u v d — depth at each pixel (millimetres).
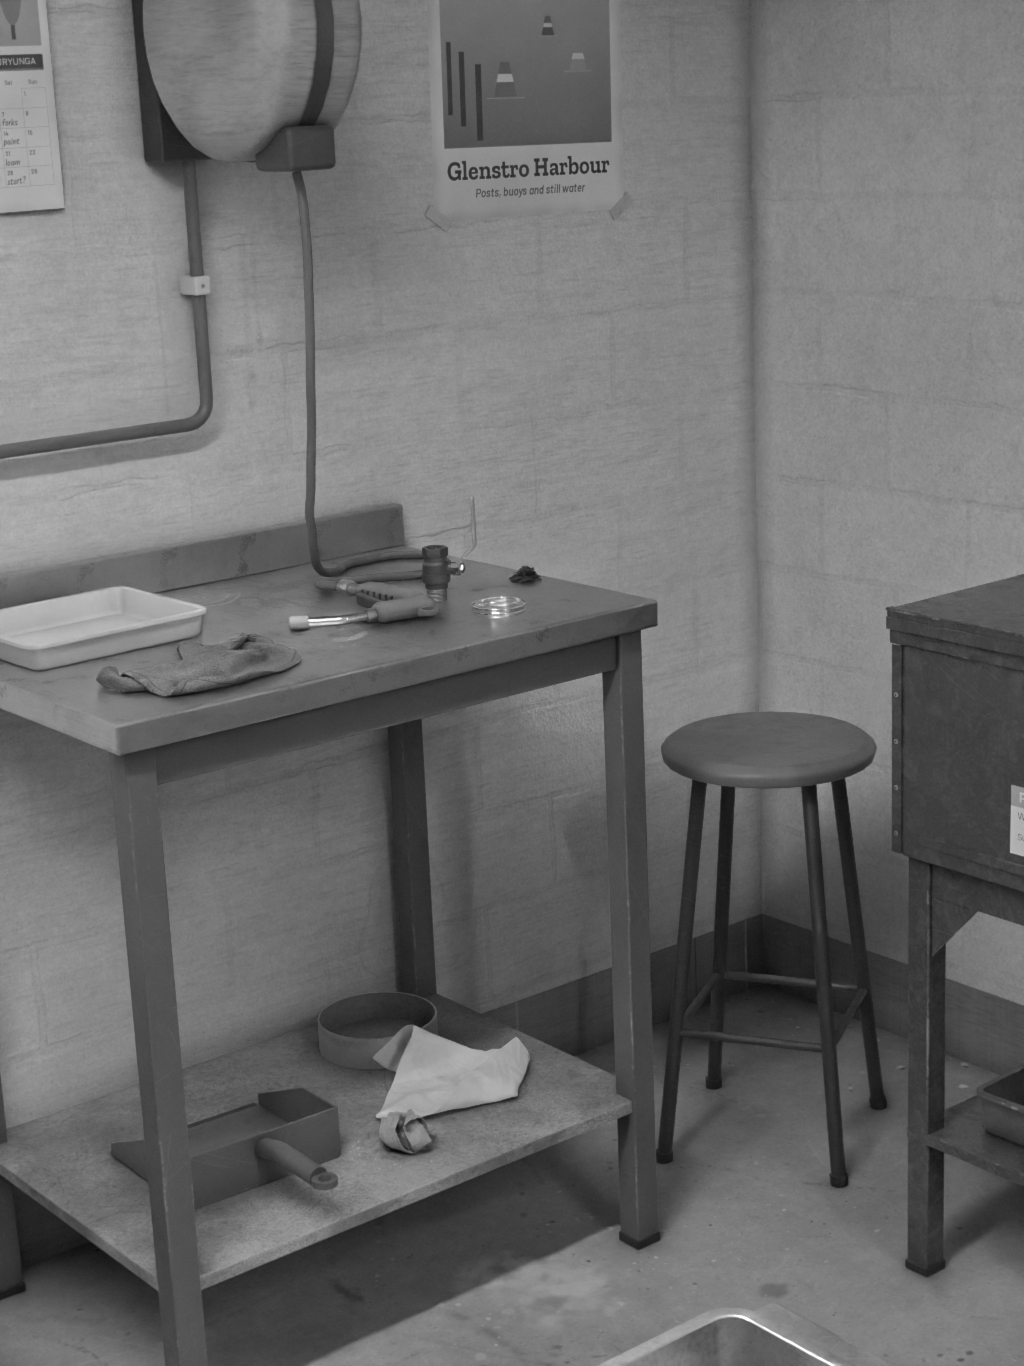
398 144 3171
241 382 3077
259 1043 3259
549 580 3004
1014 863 2701
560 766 3570
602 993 3715
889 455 3493
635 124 3436
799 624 3718
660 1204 3201
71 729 2484
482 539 3390
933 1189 2953
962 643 2689
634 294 3495
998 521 3351
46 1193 2839
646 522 3594
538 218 3350
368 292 3182
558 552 3489
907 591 3519
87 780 3034
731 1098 3522
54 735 2991
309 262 2780
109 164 2897
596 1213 3184
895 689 2796
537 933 3601
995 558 3369
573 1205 3209
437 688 2696
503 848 3524
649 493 3587
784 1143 3367
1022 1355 2789
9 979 3013
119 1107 3072
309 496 2904
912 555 3496
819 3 3426
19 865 2992
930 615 2722
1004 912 2754
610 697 2896
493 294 3322
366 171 3145
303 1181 2841
